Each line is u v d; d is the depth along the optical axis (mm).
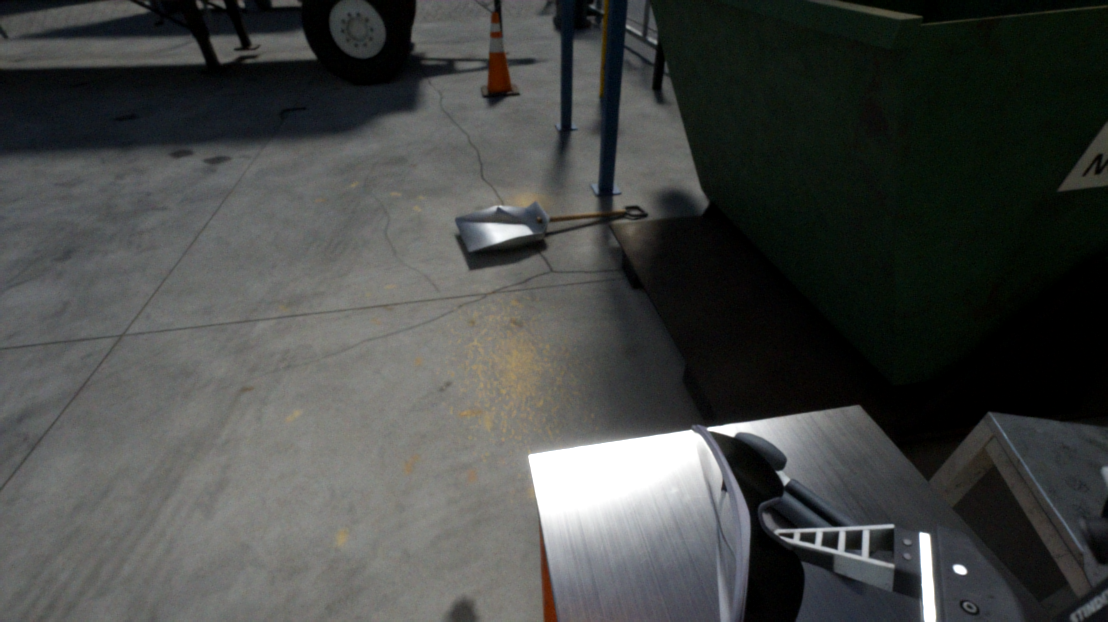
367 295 2372
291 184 3390
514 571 1362
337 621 1276
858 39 891
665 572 584
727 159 1943
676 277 2255
